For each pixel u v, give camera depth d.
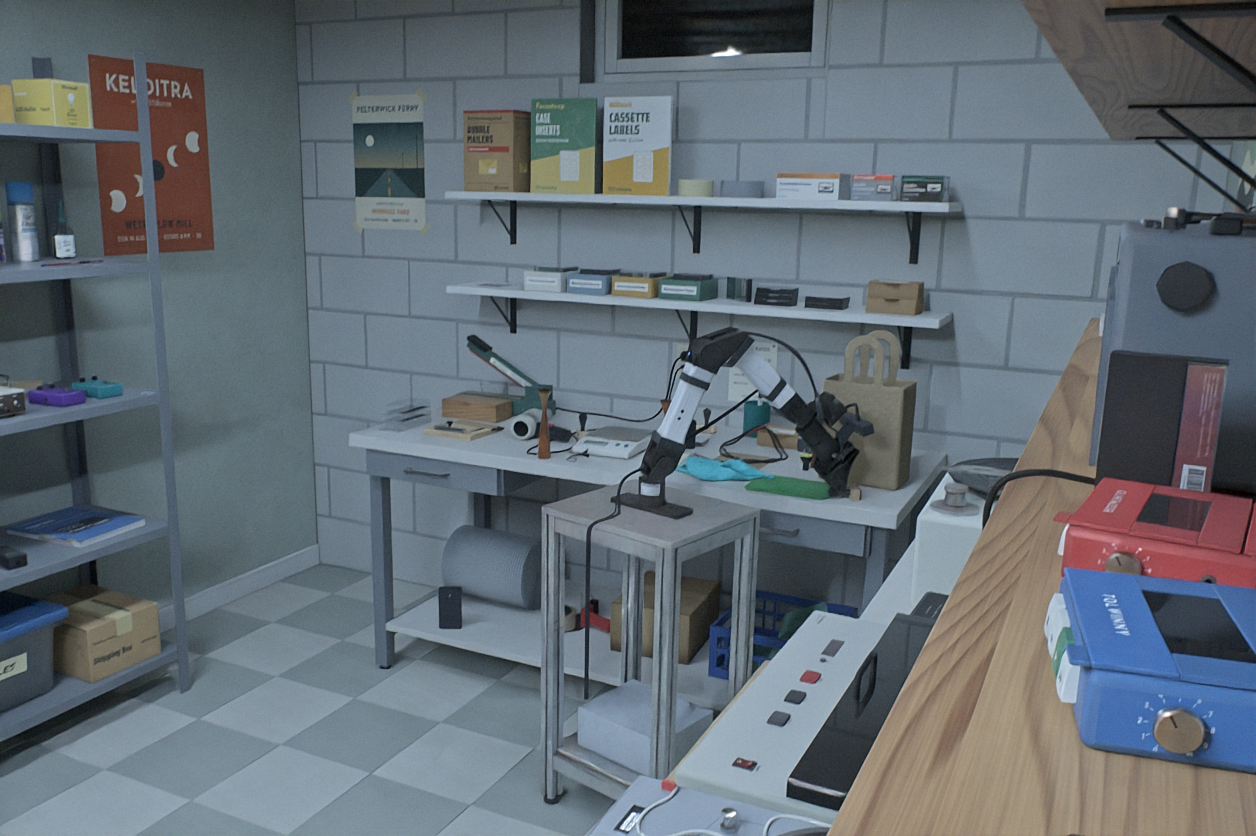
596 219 3.416
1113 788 0.385
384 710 3.062
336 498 4.129
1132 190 2.732
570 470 2.817
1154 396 0.697
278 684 3.207
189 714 3.013
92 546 2.833
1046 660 0.491
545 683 2.547
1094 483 0.777
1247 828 0.362
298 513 4.099
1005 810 0.370
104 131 2.694
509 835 2.484
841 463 2.515
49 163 2.990
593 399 3.544
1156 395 0.696
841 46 2.983
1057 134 2.785
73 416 2.708
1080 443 0.928
